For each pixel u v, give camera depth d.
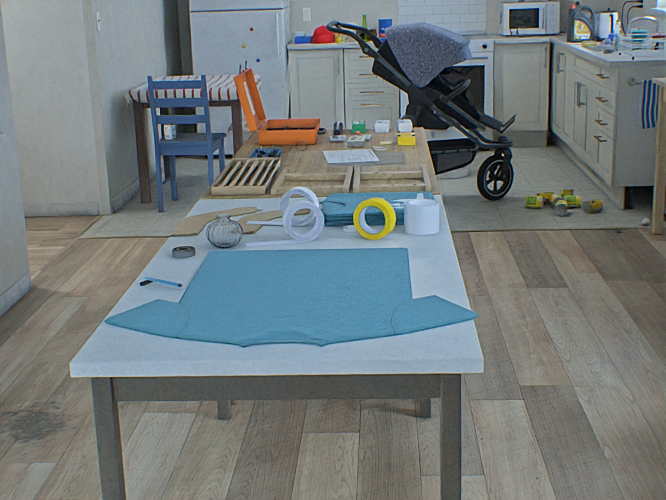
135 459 3.285
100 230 6.288
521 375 3.858
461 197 6.872
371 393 2.036
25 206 6.695
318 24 8.985
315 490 3.052
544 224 6.088
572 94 7.589
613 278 5.005
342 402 3.668
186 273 2.583
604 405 3.574
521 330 4.334
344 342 2.068
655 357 3.991
